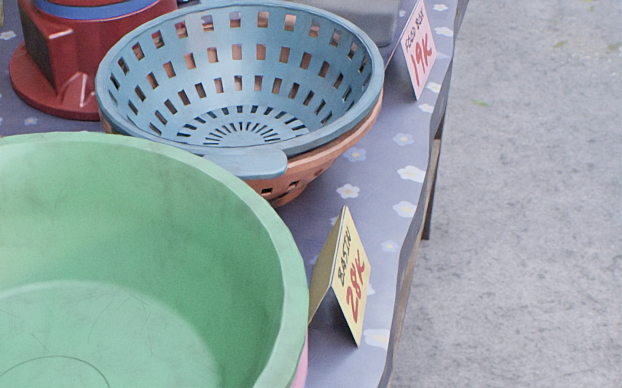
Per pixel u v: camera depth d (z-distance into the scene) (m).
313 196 0.776
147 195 0.583
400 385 1.629
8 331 0.594
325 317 0.678
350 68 0.766
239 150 0.659
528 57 2.336
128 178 0.584
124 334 0.586
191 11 0.805
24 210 0.604
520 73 2.288
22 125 0.878
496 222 1.911
